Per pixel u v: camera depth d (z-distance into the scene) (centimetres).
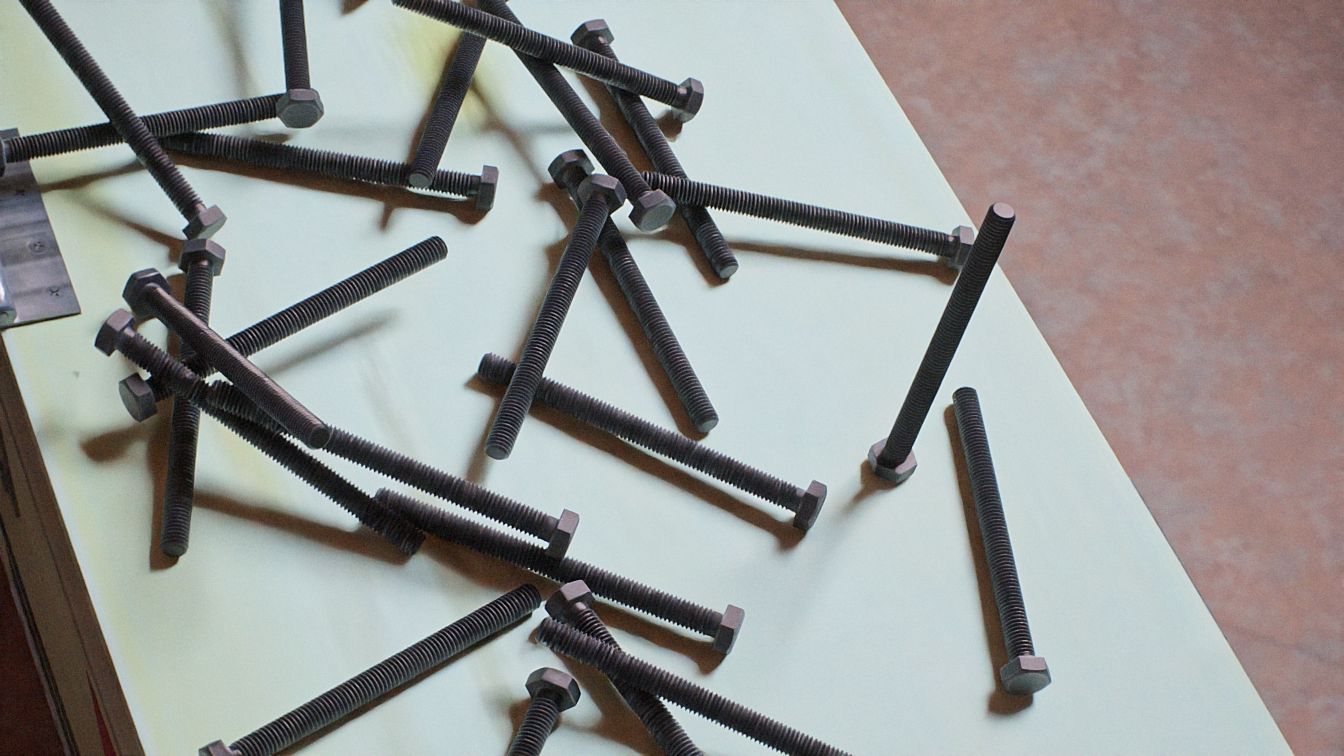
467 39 83.7
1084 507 78.4
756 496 76.3
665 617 72.4
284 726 67.7
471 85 84.2
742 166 84.2
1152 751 73.5
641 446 76.2
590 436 76.5
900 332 81.2
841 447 78.0
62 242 77.2
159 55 82.5
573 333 78.7
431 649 70.1
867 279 82.3
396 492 73.1
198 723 68.3
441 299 78.5
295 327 74.7
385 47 84.5
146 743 67.7
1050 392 80.9
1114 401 124.1
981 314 82.3
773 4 89.2
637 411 77.4
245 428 72.2
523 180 82.1
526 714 69.5
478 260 79.7
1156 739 73.8
